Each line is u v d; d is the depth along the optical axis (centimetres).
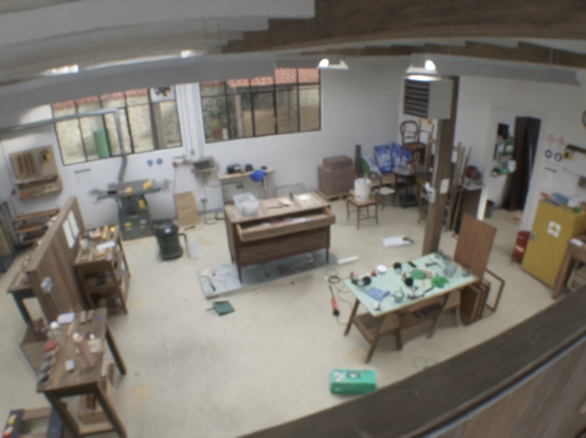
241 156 661.7
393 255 515.5
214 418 279.7
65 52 183.0
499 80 478.7
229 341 367.7
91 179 578.6
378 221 622.4
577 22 39.5
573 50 173.0
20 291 315.2
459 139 589.7
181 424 272.8
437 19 66.5
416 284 332.0
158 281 473.8
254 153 668.3
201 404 293.1
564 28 41.8
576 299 88.5
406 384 70.1
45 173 540.4
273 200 474.7
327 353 347.6
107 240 417.6
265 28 168.4
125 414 278.3
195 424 273.5
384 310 300.3
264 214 431.8
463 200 548.4
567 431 143.6
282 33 152.2
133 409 284.1
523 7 47.0
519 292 412.2
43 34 90.8
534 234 426.7
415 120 693.8
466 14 58.9
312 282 462.8
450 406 63.6
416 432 60.4
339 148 727.2
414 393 67.8
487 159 539.5
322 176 704.0
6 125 488.0
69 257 362.6
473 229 353.9
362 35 94.6
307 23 126.0
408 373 316.2
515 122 583.1
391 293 321.7
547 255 410.1
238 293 446.1
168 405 290.7
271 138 668.2
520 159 607.6
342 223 620.5
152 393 302.3
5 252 523.9
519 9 47.9
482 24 56.1
